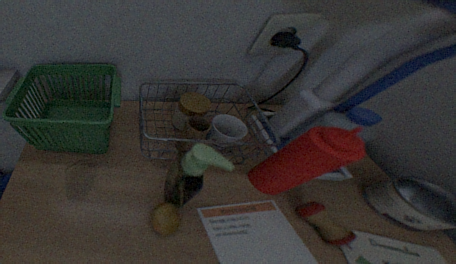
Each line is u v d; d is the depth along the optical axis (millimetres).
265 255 284
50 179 404
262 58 393
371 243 280
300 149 261
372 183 338
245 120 459
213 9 334
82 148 416
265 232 303
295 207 325
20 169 428
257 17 334
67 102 536
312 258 276
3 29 420
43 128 356
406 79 341
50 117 529
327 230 280
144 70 457
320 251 283
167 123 476
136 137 456
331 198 329
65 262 304
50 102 541
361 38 339
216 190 356
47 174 413
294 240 292
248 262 280
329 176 335
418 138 325
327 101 316
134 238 317
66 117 523
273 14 327
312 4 309
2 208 372
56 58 463
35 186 397
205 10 337
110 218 341
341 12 312
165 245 306
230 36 367
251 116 439
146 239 314
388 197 292
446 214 277
